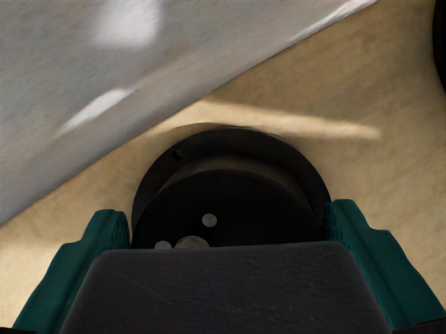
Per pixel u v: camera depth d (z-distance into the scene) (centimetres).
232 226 13.6
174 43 14.9
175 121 17.6
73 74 10.8
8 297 20.3
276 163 16.7
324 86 16.9
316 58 16.6
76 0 6.4
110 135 38.3
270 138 16.6
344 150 17.3
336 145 17.3
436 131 16.8
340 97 16.9
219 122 17.5
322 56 16.6
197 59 22.7
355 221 12.2
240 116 17.4
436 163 17.1
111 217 13.4
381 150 17.2
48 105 12.3
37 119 13.1
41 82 9.6
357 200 17.7
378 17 16.0
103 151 57.0
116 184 18.4
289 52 16.7
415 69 16.3
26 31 6.2
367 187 17.6
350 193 17.7
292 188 14.0
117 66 13.2
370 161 17.3
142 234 13.9
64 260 10.7
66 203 18.8
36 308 8.6
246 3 14.7
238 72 61.0
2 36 5.8
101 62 11.4
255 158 15.9
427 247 17.9
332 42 16.5
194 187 13.5
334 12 42.9
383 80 16.6
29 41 6.7
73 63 9.8
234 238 13.7
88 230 12.5
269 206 13.4
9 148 14.5
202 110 17.5
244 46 29.6
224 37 20.2
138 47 12.4
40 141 17.6
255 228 13.6
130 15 8.9
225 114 17.4
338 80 16.8
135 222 17.7
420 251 18.0
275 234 13.6
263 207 13.4
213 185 13.4
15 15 5.4
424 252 17.9
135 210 17.6
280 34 35.7
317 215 17.0
